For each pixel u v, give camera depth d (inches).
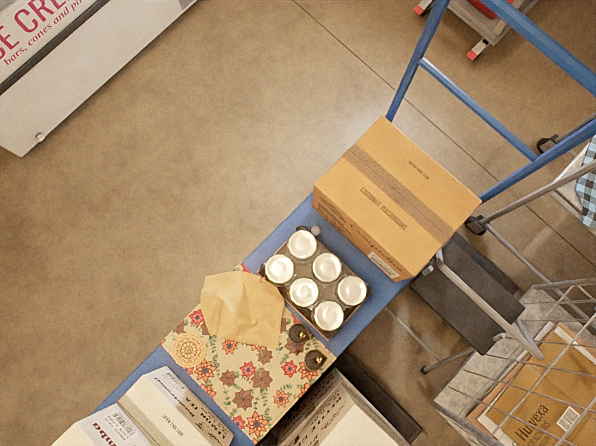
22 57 75.82
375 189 50.00
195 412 50.82
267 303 57.53
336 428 49.44
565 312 83.37
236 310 56.70
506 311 72.95
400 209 49.64
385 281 58.53
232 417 55.88
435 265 74.18
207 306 56.98
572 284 72.54
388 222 49.43
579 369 79.84
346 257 59.05
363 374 81.47
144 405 47.60
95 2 78.59
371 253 54.99
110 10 82.60
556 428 78.23
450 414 70.78
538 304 83.62
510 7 33.80
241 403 56.14
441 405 80.83
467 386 81.33
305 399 78.53
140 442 44.93
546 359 80.12
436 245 49.03
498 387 80.00
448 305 73.14
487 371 81.74
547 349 80.41
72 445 38.46
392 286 58.42
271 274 53.10
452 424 80.30
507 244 86.81
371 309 57.96
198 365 56.89
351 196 49.90
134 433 45.39
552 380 79.54
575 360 80.08
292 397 56.23
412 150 50.76
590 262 92.28
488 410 79.11
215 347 57.23
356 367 81.67
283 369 56.78
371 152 50.74
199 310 57.86
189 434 47.11
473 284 73.66
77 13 77.73
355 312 57.91
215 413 55.99
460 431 80.11
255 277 57.68
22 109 83.85
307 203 60.23
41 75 81.50
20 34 72.49
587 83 33.14
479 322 72.69
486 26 92.25
